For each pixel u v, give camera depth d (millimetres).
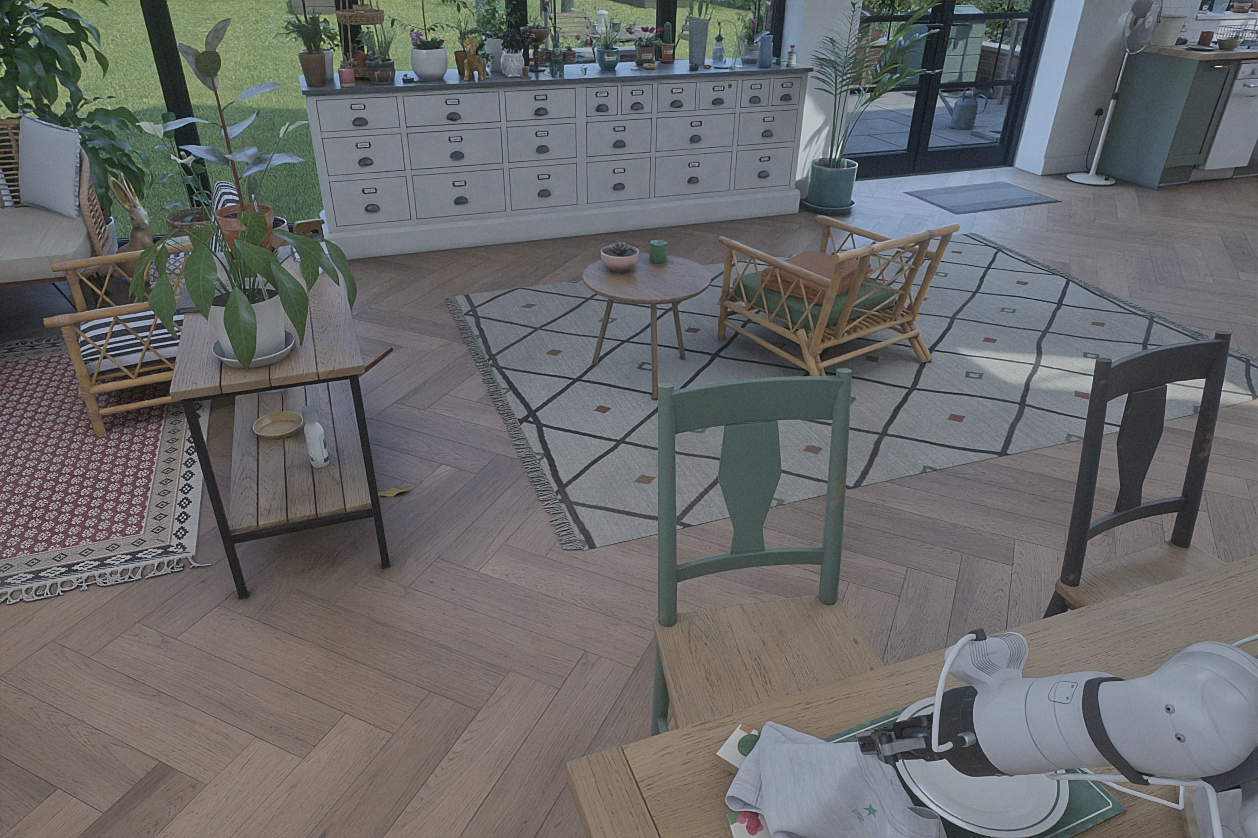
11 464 2861
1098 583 1741
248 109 8574
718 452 2988
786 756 929
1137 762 594
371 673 2100
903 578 2432
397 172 4534
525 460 2929
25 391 3298
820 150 5670
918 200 5786
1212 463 2978
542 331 3848
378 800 1798
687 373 3508
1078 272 4615
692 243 4948
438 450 2985
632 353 3664
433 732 1950
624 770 1001
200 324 2292
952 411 3263
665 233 5100
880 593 2376
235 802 1789
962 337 3852
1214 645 597
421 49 4430
